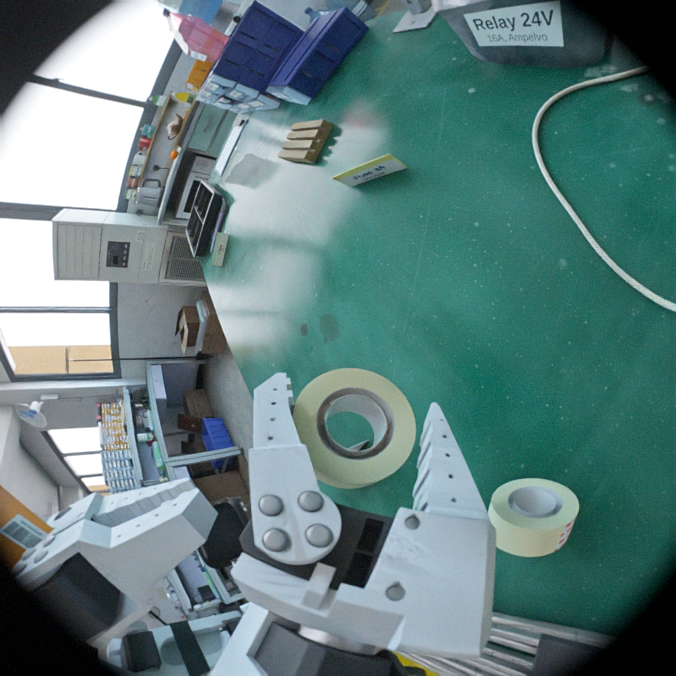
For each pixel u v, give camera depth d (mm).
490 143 134
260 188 376
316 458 99
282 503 56
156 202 1409
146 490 91
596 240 95
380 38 188
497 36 81
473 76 127
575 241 105
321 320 264
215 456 2072
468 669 103
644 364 76
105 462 1734
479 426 154
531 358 131
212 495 2056
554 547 71
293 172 308
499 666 80
